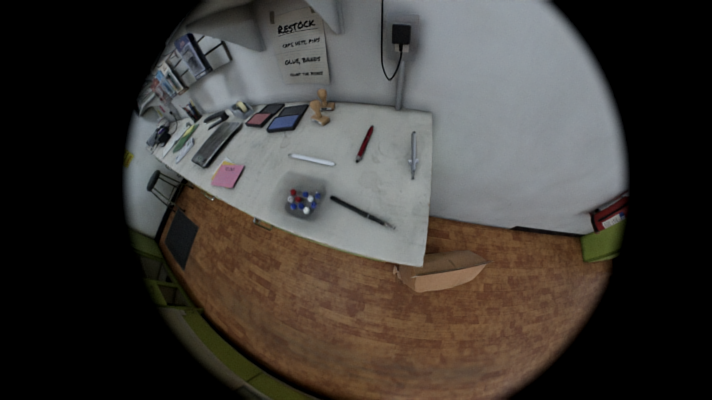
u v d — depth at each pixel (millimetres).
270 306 816
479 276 912
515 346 541
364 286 934
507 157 500
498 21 175
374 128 408
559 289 685
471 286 881
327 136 398
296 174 334
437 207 1027
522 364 414
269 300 840
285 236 1118
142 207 678
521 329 610
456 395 407
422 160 346
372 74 391
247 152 387
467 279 537
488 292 837
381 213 282
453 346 659
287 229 267
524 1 103
